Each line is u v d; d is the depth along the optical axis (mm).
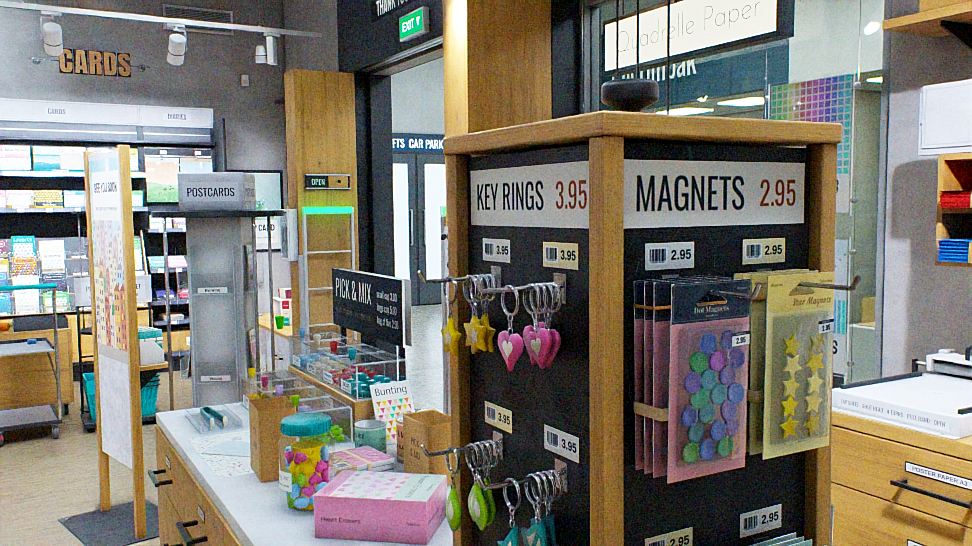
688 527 799
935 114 2265
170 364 2640
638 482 764
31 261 7141
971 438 1951
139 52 7662
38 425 5308
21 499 4273
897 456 2053
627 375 750
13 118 7127
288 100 6254
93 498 4268
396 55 5617
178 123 7770
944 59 2527
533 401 847
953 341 2544
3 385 5771
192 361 2699
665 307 725
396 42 5552
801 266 853
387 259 6559
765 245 825
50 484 4497
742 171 804
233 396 2718
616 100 876
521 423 869
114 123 7507
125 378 3740
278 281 8418
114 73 7450
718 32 3167
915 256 2635
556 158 791
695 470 731
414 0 5280
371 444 1907
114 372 3845
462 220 946
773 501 854
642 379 751
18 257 7098
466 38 3834
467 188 946
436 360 7936
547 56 4052
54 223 7333
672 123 734
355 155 6381
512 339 762
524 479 786
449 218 956
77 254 7377
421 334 9562
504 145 837
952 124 2227
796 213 844
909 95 2627
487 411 930
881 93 2731
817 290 799
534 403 846
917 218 2623
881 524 2101
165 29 7758
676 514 790
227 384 2714
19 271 7089
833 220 850
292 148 6229
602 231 710
